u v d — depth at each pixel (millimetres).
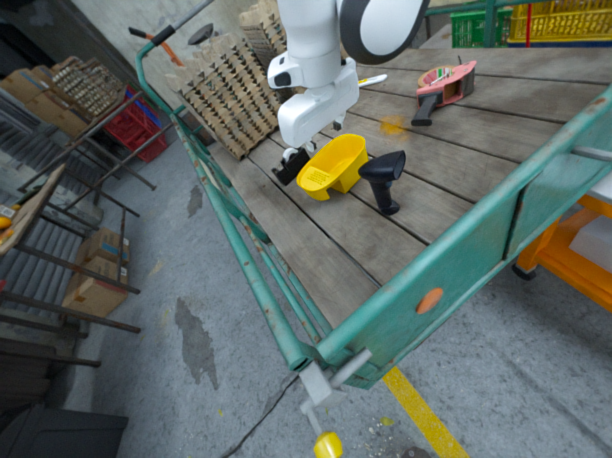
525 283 873
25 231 1495
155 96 1092
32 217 1566
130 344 1631
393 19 282
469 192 507
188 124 2881
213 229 1971
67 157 4163
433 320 383
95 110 3308
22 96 3142
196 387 1226
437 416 780
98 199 3993
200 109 879
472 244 289
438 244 244
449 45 1769
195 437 1086
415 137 670
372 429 833
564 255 689
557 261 698
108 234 2342
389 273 487
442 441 744
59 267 2551
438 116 677
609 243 581
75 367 1755
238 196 952
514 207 293
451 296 362
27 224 1500
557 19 912
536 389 719
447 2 771
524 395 723
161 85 2578
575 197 398
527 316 820
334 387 251
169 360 1403
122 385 1456
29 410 997
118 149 5634
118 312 1906
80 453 1095
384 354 349
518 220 308
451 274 309
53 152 3931
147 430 1213
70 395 1610
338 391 246
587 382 685
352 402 902
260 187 877
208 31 1452
